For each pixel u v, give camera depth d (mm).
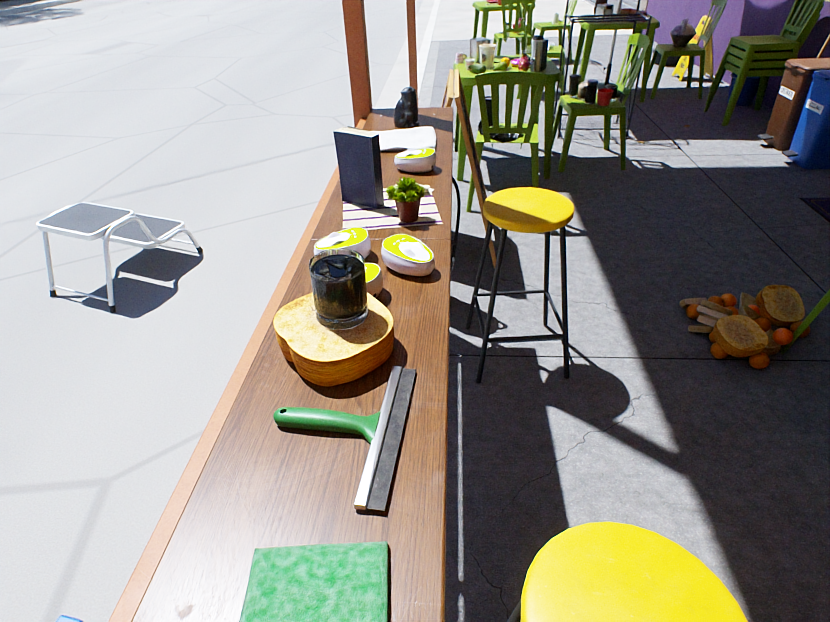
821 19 4281
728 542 1558
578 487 1731
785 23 4441
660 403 2014
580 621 750
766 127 4527
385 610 524
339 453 698
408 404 756
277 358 861
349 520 618
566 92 5732
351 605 528
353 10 1864
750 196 3444
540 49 3401
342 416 721
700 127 4601
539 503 1690
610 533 856
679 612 754
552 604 770
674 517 1630
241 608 542
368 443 710
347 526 612
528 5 6394
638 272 2764
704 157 4030
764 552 1529
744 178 3681
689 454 1818
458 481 1770
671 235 3069
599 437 1895
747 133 4425
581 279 2734
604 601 771
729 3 5724
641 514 1643
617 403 2024
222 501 646
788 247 2904
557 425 1948
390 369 827
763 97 5078
